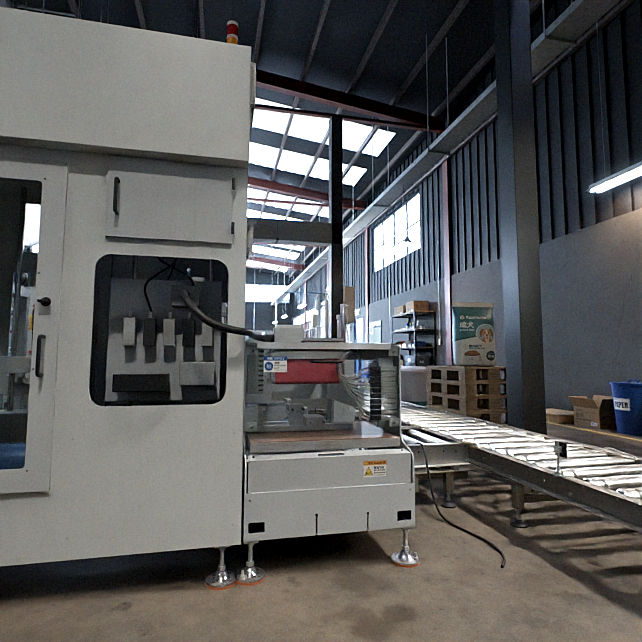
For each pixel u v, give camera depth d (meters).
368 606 1.379
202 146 1.536
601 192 5.259
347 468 1.639
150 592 1.458
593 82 5.644
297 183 13.643
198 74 1.555
